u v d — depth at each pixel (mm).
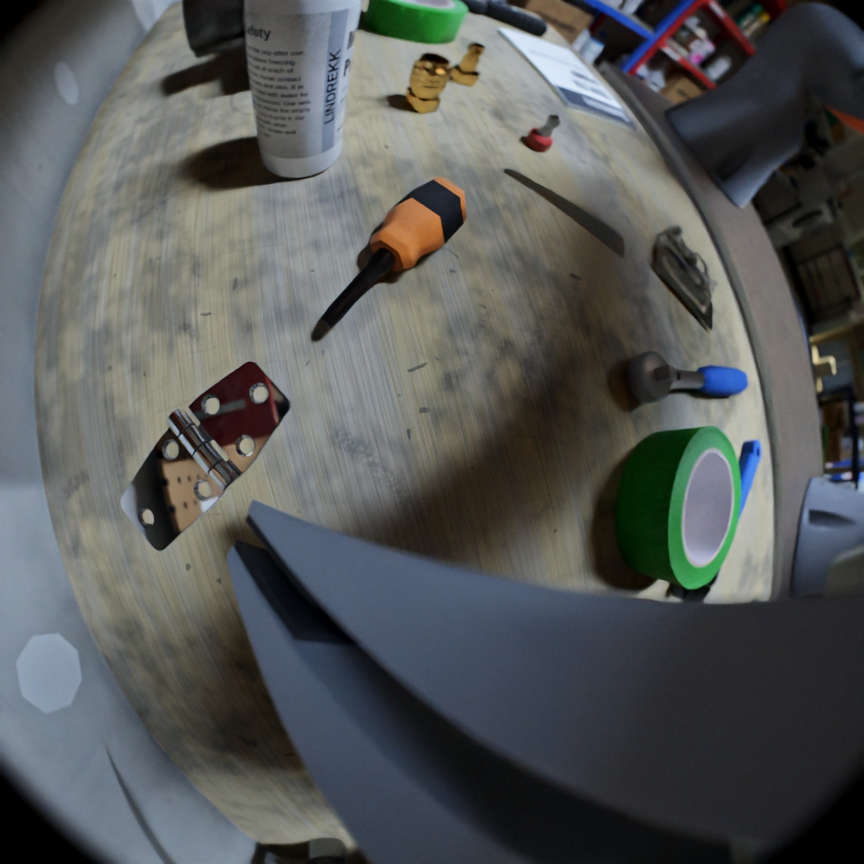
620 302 224
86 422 116
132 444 124
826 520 269
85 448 114
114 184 128
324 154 156
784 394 313
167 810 52
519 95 242
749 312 308
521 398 186
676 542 154
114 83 123
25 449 92
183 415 127
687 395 236
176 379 136
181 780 83
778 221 2187
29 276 97
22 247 85
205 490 134
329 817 108
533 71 265
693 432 172
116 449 121
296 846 90
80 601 97
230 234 151
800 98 140
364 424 160
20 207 74
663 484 164
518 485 178
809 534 282
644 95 349
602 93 296
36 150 69
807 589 263
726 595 235
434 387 172
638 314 229
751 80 186
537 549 177
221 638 122
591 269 220
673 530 154
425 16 186
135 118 133
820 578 243
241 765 104
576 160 243
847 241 2117
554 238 214
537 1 611
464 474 171
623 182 261
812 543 272
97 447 117
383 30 205
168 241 140
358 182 177
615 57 1117
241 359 147
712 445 174
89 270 122
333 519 150
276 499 143
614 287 224
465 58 196
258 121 122
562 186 228
